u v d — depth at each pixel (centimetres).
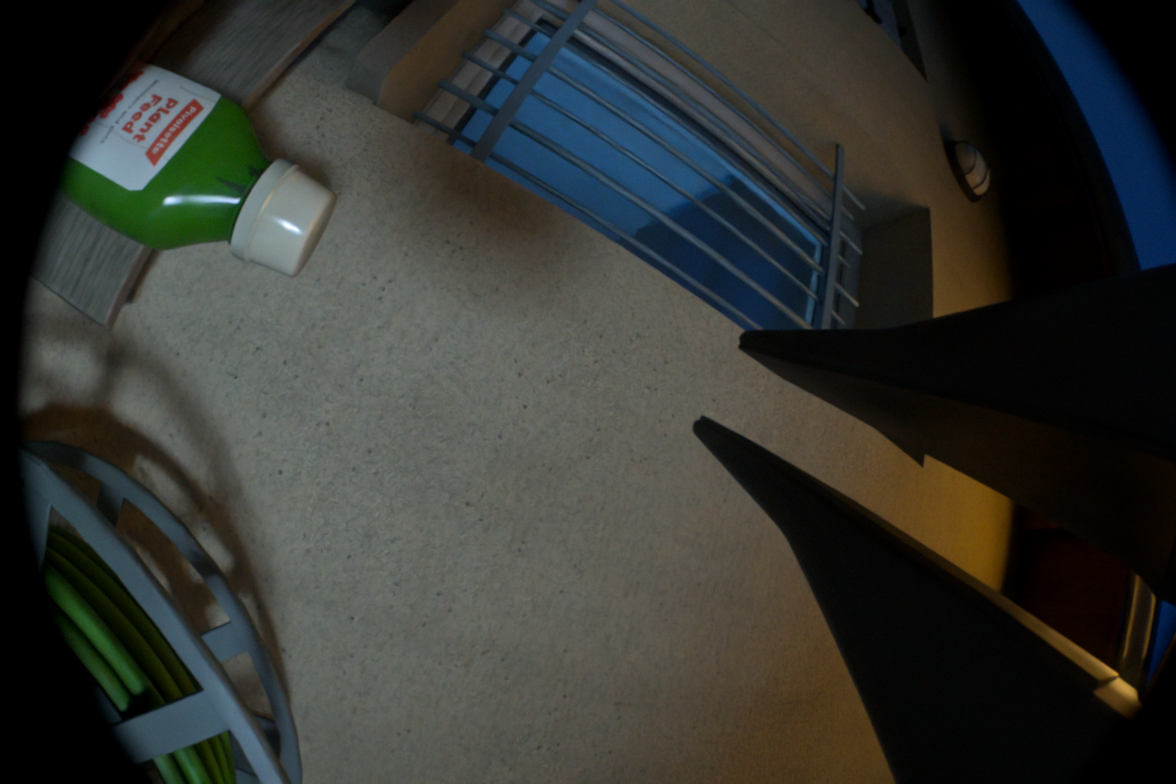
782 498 6.4
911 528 81.0
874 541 5.1
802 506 6.1
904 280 104.4
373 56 38.4
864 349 6.2
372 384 41.1
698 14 80.4
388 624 39.0
